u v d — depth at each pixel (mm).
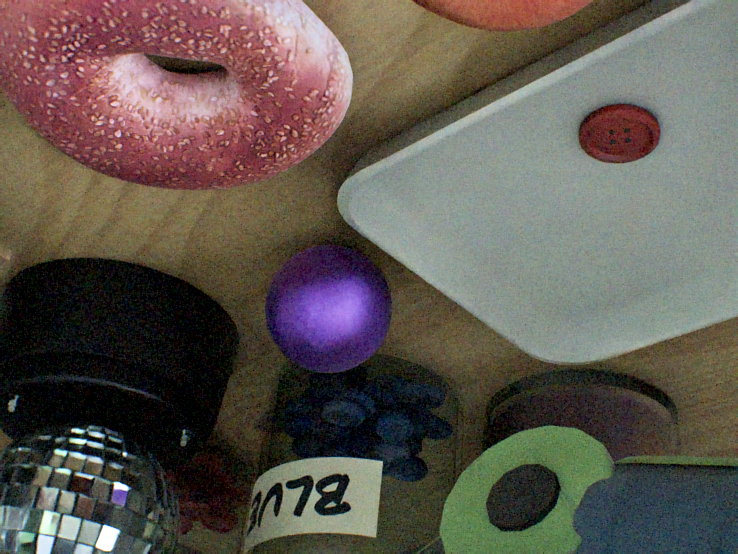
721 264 383
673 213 363
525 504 85
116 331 406
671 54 307
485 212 370
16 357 408
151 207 390
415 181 360
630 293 401
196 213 390
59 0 282
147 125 319
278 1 295
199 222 395
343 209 355
